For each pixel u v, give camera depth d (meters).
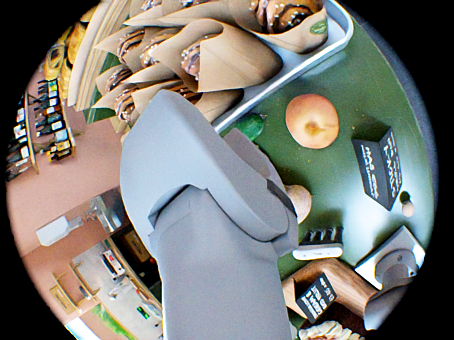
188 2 0.148
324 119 0.208
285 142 0.324
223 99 0.286
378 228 0.264
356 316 0.289
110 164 1.578
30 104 1.037
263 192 0.107
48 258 1.453
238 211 0.087
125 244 2.132
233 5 0.131
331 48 0.164
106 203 1.470
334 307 0.308
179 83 0.260
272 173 0.141
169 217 0.107
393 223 0.240
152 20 0.193
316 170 0.309
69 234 1.792
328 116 0.207
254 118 0.307
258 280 0.075
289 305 0.422
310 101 0.212
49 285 1.302
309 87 0.261
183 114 0.099
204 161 0.089
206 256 0.079
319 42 0.179
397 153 0.204
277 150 0.339
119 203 1.580
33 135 1.061
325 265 0.327
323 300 0.309
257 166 0.151
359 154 0.240
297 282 0.376
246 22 0.160
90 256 1.880
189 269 0.078
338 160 0.279
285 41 0.160
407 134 0.184
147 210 0.114
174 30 0.218
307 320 0.353
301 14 0.128
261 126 0.312
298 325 0.498
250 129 0.308
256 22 0.176
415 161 0.187
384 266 0.241
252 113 0.316
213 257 0.079
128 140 0.136
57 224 1.109
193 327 0.059
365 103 0.216
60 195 1.166
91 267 1.828
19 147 0.852
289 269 0.427
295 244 0.099
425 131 0.603
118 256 1.696
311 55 0.231
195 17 0.160
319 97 0.215
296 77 0.258
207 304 0.065
